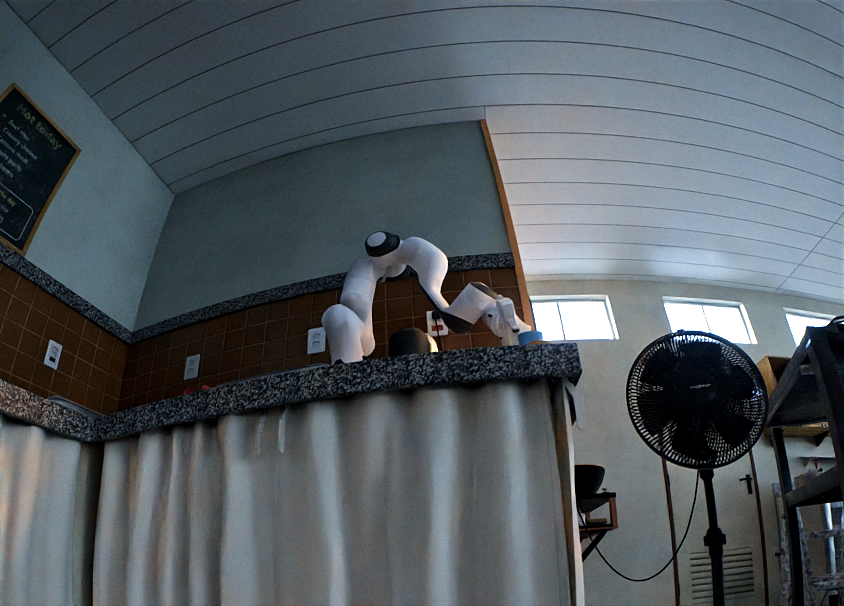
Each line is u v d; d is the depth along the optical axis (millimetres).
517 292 1504
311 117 1601
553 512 862
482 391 917
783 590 1806
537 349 846
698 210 2132
